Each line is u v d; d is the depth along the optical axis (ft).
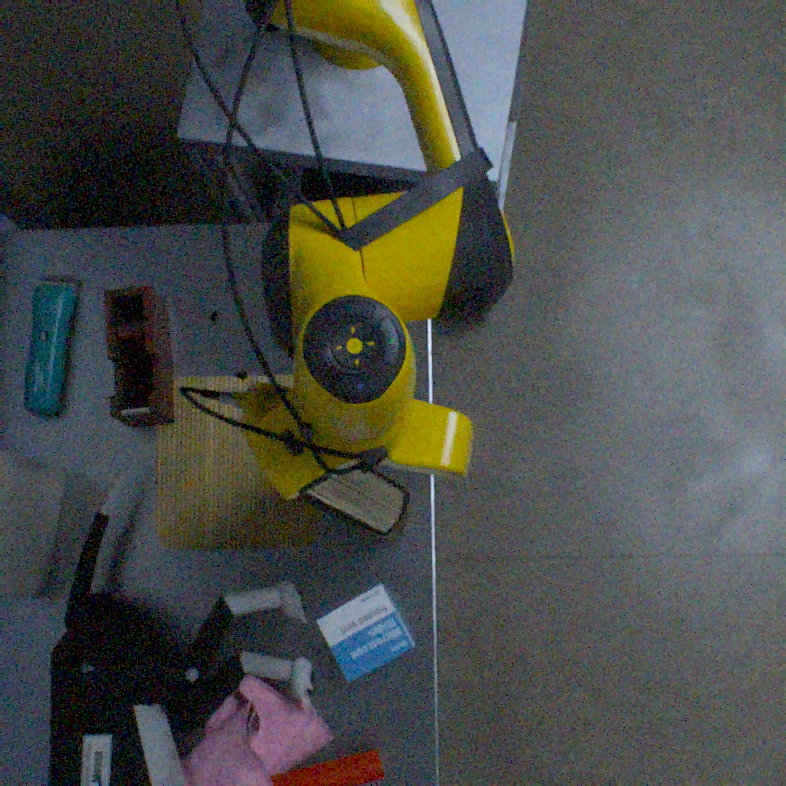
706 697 7.226
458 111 2.868
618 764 7.190
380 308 2.664
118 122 8.017
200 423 4.767
